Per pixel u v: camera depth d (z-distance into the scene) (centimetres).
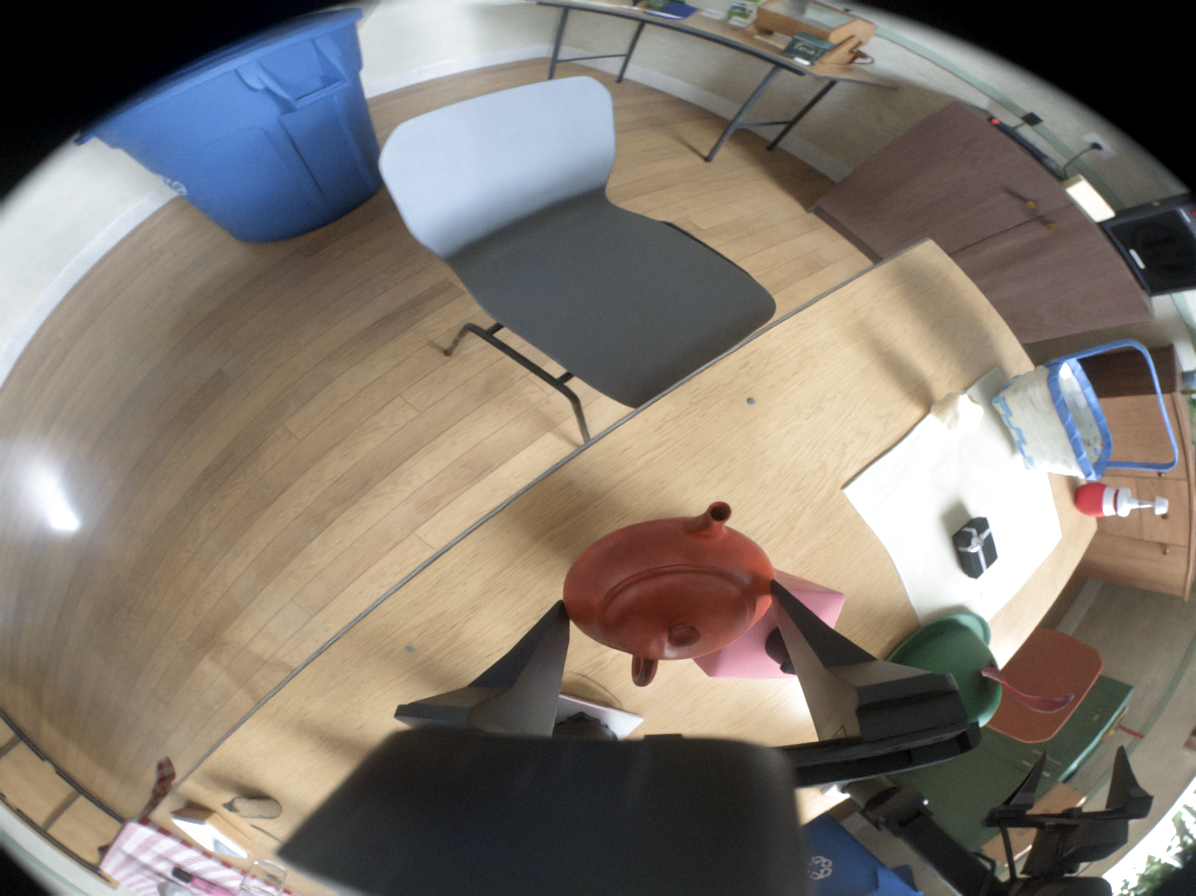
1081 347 87.2
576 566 15.9
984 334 38.2
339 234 82.1
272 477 92.5
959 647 38.0
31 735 70.7
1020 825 14.5
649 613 14.3
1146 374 55.9
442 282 91.2
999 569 43.4
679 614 14.3
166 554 88.8
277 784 32.9
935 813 102.5
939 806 104.7
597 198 51.8
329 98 26.8
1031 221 43.6
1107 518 100.4
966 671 34.5
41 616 76.6
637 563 14.8
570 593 16.2
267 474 92.1
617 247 56.5
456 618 33.4
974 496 40.5
